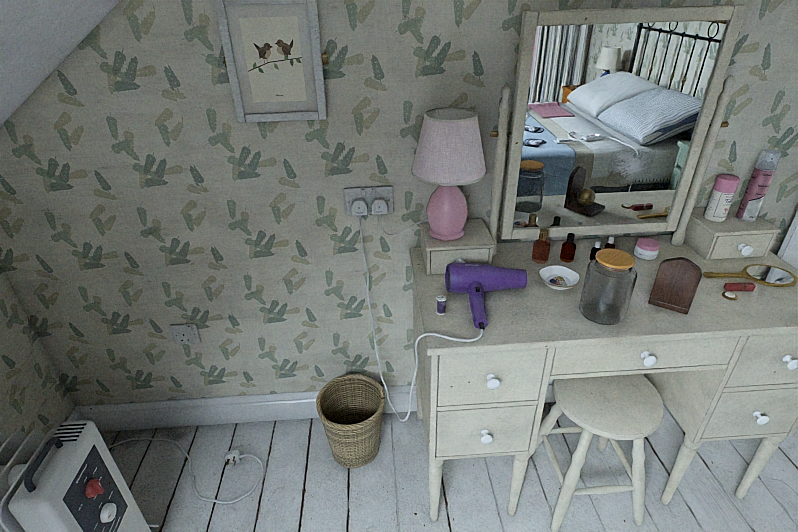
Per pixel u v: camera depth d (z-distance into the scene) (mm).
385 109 1286
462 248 1305
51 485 986
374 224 1464
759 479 1605
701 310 1182
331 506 1555
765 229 1341
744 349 1170
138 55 1180
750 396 1262
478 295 1183
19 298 1521
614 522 1488
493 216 1371
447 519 1509
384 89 1259
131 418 1807
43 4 833
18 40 881
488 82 1267
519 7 1178
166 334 1633
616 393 1358
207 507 1562
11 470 1048
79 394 1750
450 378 1157
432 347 1088
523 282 1253
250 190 1382
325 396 1666
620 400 1336
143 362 1691
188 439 1795
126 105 1239
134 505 1291
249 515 1535
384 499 1571
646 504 1536
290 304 1600
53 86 1204
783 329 1122
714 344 1154
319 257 1513
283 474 1659
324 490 1604
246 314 1610
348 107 1277
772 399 1274
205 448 1759
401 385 1831
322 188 1393
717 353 1171
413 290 1552
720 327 1125
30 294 1516
